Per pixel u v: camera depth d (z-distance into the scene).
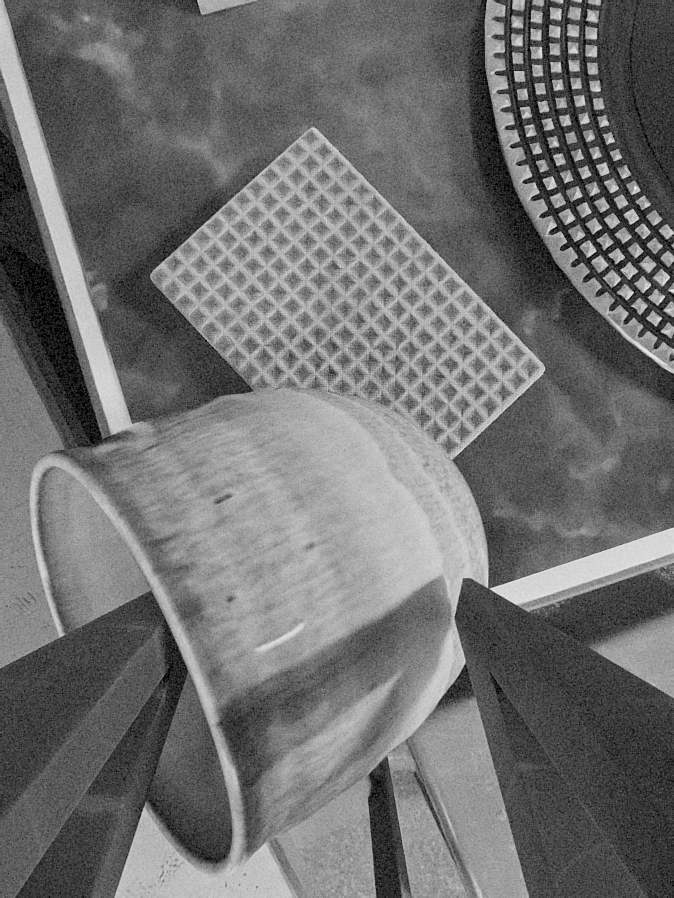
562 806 0.082
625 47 0.232
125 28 0.238
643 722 0.068
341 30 0.237
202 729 0.150
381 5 0.238
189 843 0.120
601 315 0.220
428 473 0.123
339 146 0.235
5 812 0.050
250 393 0.133
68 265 0.236
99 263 0.234
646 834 0.056
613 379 0.232
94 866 0.073
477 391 0.209
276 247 0.211
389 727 0.108
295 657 0.093
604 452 0.230
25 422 0.324
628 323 0.217
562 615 0.558
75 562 0.148
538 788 0.083
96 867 0.073
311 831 0.714
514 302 0.233
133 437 0.112
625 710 0.070
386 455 0.118
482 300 0.233
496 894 0.478
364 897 0.924
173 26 0.238
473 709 0.484
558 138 0.222
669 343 0.218
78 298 0.235
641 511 0.229
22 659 0.073
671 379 0.232
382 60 0.237
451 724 0.484
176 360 0.232
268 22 0.238
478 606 0.101
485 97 0.236
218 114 0.236
